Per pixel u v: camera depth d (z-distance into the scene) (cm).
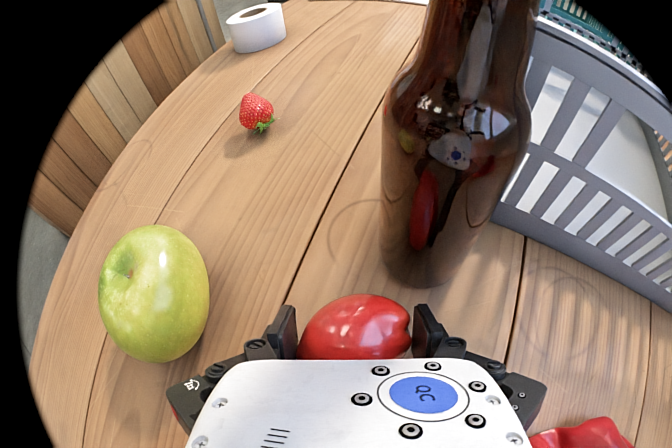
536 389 11.4
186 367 20.3
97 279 22.8
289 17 39.2
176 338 16.0
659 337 20.2
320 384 9.5
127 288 14.4
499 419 7.8
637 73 7.5
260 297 22.0
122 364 20.2
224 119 28.9
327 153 26.3
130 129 113.4
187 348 17.6
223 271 22.7
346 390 9.1
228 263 22.9
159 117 30.4
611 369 19.6
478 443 6.9
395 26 36.2
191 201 25.1
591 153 13.4
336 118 27.9
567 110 11.9
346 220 23.9
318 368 10.6
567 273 22.4
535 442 17.1
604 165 26.1
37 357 19.8
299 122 27.9
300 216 24.1
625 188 25.2
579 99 10.8
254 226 24.0
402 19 37.4
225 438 6.9
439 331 14.6
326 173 25.5
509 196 20.2
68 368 19.7
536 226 21.6
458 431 7.3
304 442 6.8
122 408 18.9
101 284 14.5
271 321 21.4
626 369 19.5
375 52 32.8
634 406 18.4
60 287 22.6
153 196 25.6
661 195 25.3
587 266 22.6
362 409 8.2
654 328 20.5
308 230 23.7
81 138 83.8
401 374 10.2
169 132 28.9
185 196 25.3
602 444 14.7
